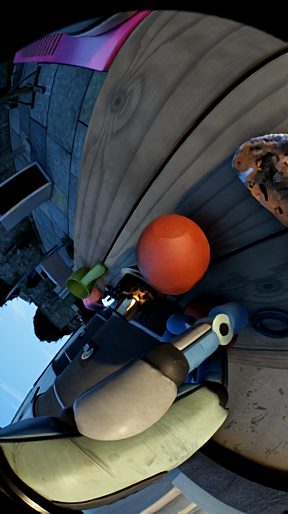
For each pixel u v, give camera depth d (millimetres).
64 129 918
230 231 119
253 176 68
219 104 53
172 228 101
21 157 1618
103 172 142
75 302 7969
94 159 133
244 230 110
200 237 107
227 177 89
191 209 125
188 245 101
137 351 220
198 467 162
